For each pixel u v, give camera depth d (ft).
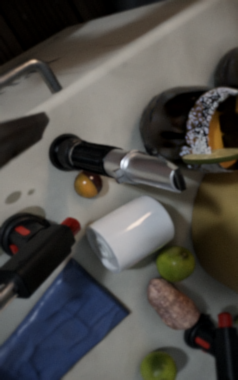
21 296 1.105
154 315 1.734
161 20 1.836
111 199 1.523
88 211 1.482
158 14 1.985
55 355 1.497
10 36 2.943
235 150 1.253
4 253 1.349
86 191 1.419
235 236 1.514
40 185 1.372
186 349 1.873
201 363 1.944
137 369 1.741
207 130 1.238
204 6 1.590
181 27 1.547
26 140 0.296
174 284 1.760
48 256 1.155
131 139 1.521
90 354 1.600
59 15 3.099
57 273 1.462
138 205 1.435
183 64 1.581
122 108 1.479
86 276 1.488
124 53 1.459
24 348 1.421
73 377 1.578
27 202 1.359
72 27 2.993
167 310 1.623
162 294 1.597
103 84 1.424
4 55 2.946
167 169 0.953
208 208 1.646
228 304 1.965
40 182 1.370
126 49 1.473
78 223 1.311
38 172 1.360
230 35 1.677
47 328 1.452
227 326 1.751
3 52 2.939
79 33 2.585
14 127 0.244
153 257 1.674
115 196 1.529
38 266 1.119
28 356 1.425
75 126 1.398
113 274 1.588
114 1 3.187
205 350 1.763
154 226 1.404
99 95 1.423
